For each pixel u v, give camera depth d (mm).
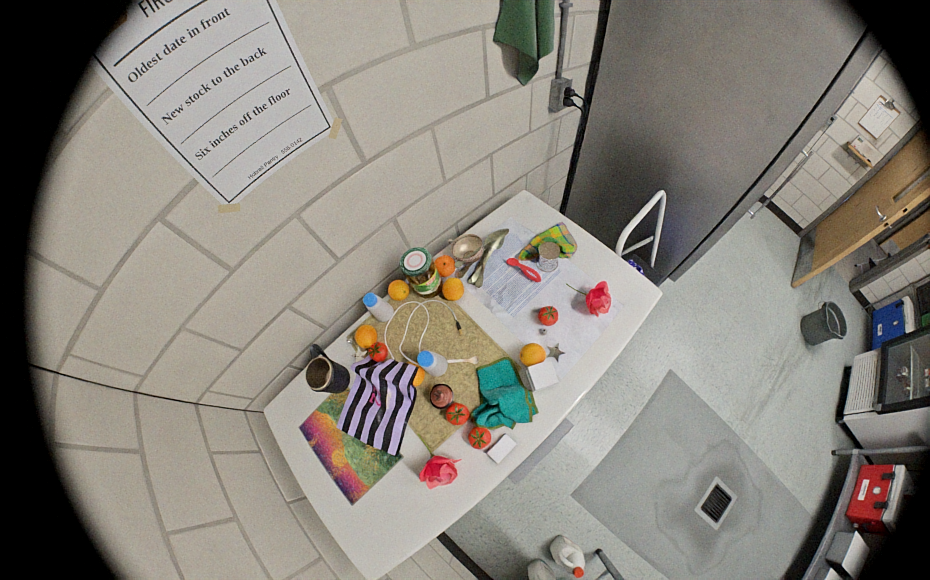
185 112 212
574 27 609
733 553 898
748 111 495
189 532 260
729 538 950
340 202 569
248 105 285
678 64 558
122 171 176
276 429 638
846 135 949
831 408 1141
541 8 420
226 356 546
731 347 1468
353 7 281
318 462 601
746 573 809
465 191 881
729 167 662
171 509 259
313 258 612
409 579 687
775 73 362
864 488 610
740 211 726
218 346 510
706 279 1697
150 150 199
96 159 132
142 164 199
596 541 1085
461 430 635
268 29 222
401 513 547
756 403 1285
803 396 1235
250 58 236
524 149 936
